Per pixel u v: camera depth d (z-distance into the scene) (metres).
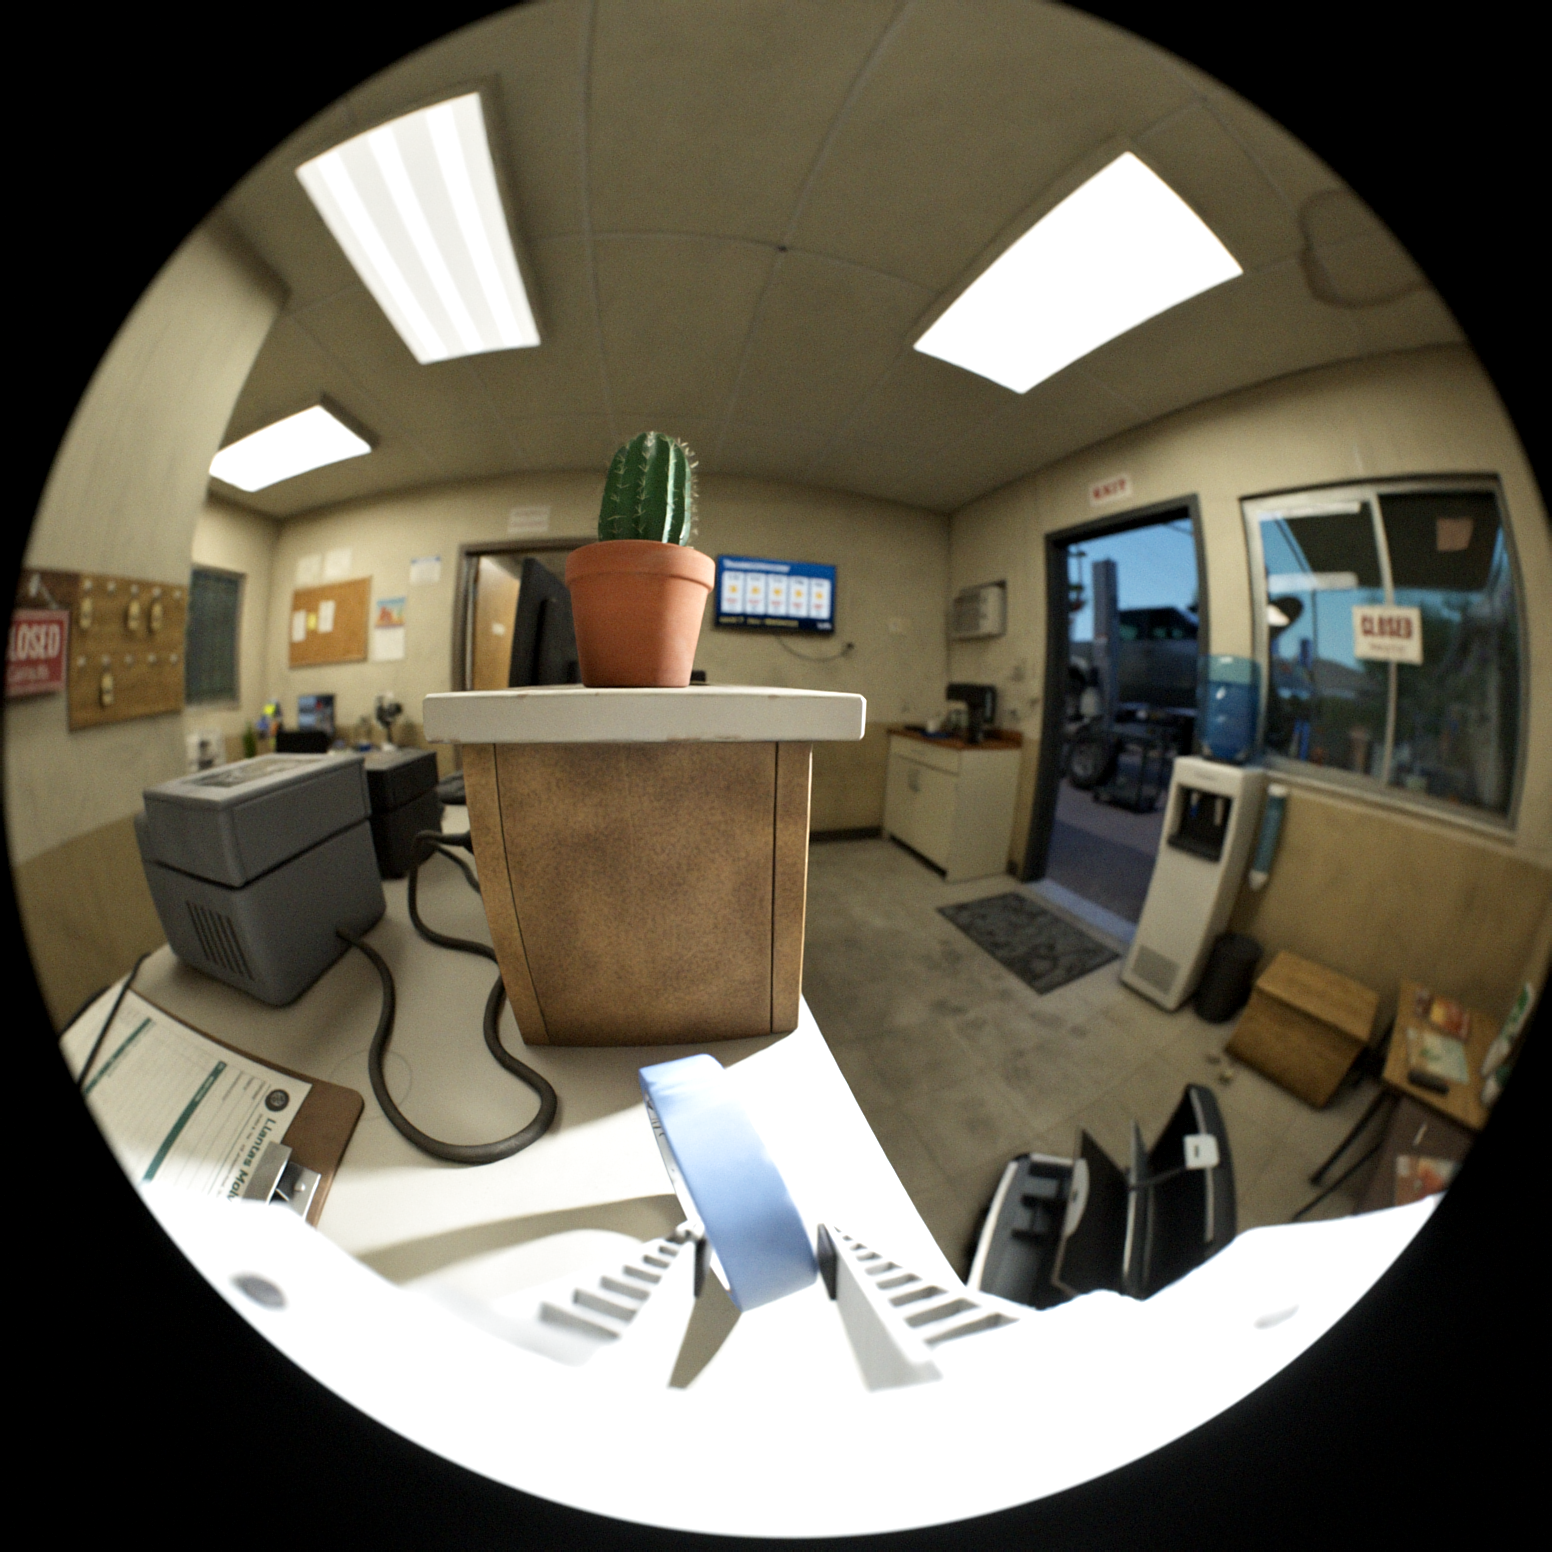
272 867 0.149
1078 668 6.184
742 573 2.765
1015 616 2.576
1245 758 1.210
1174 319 0.684
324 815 0.210
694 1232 0.068
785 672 3.010
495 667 2.967
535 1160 0.122
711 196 0.594
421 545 2.183
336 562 1.960
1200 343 0.722
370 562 2.068
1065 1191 0.590
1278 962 0.835
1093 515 1.861
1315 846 0.848
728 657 2.893
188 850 0.096
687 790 0.201
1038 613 2.364
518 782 0.179
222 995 0.100
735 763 0.205
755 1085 0.194
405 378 1.047
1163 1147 0.514
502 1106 0.147
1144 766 3.735
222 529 1.068
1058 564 2.225
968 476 2.461
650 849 0.200
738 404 1.837
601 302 1.005
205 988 0.092
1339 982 0.581
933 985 1.582
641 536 0.219
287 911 0.155
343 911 0.217
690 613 0.234
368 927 0.246
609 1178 0.123
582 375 1.444
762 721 0.194
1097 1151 0.571
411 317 0.686
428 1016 0.190
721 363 1.489
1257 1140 0.441
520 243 0.582
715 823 0.207
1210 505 1.190
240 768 0.171
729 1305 0.071
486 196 0.348
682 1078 0.107
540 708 0.167
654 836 0.200
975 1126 0.883
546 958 0.192
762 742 0.207
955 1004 1.451
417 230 0.343
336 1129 0.082
